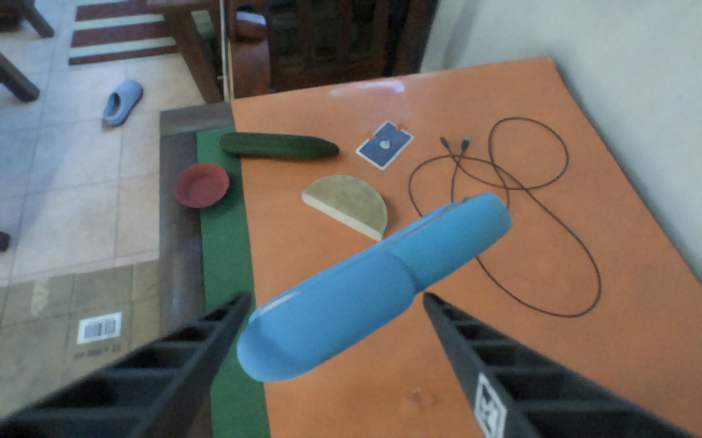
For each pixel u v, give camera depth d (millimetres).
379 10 1117
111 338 1103
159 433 72
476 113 614
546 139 593
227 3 714
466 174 556
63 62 1629
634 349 446
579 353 441
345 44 1201
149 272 1202
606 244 511
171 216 504
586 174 565
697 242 507
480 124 603
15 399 1020
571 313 463
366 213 485
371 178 544
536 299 469
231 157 554
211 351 101
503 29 834
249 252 485
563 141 592
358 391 402
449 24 1079
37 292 1157
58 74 1595
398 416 402
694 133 483
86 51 1656
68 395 78
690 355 446
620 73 570
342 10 1087
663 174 535
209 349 99
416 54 1376
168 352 99
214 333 107
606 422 75
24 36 1696
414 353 421
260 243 489
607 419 75
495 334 111
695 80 469
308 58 1217
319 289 126
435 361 420
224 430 391
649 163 553
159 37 1719
